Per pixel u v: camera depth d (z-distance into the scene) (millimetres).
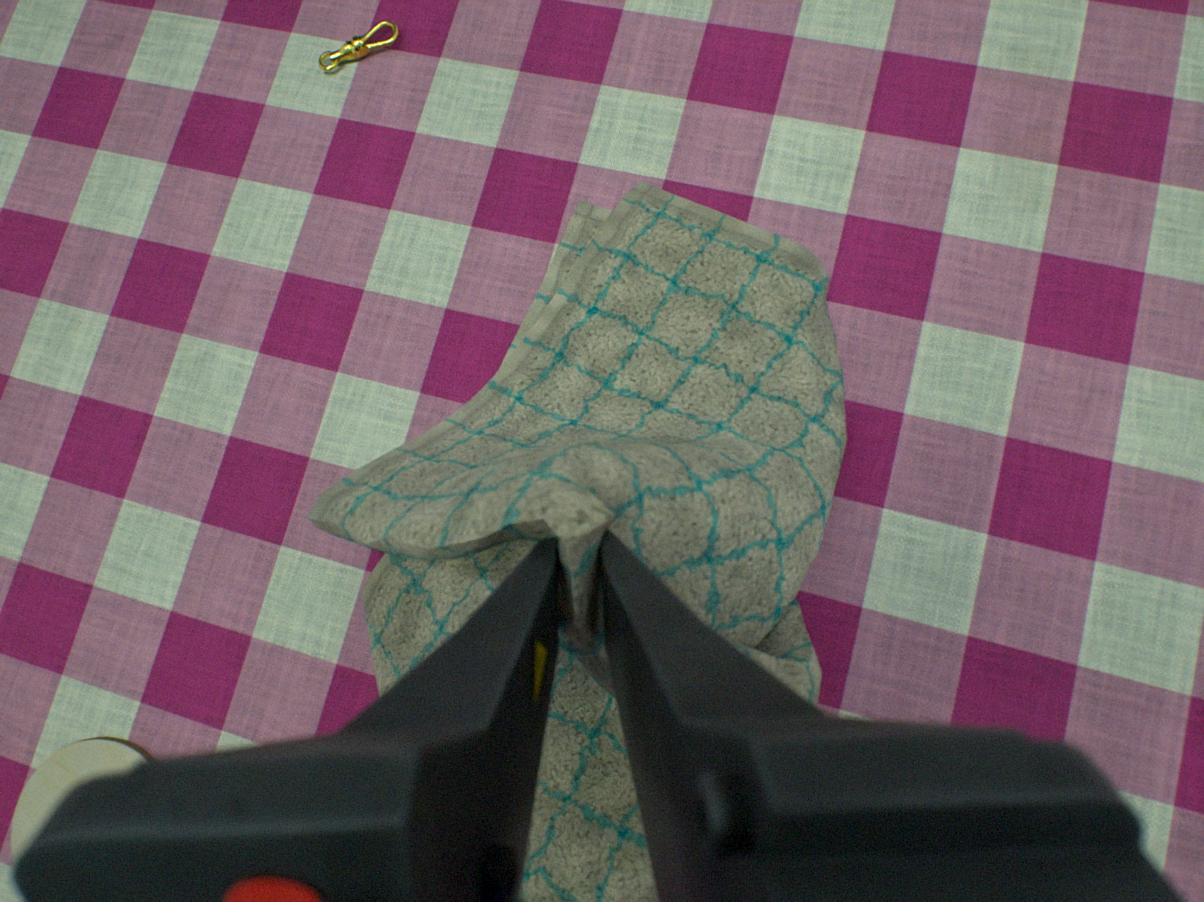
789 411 180
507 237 222
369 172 231
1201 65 206
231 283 230
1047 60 212
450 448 180
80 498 224
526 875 166
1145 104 206
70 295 236
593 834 167
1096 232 202
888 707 188
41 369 233
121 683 212
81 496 224
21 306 238
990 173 208
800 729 56
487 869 70
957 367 200
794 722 63
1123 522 189
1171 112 205
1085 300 199
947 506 194
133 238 237
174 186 238
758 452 166
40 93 251
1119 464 191
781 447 170
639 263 202
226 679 209
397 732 67
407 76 235
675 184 218
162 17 250
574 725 181
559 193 222
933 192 209
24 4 258
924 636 190
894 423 199
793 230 212
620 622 99
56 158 246
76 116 248
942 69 215
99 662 214
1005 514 192
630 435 179
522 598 98
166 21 250
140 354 229
